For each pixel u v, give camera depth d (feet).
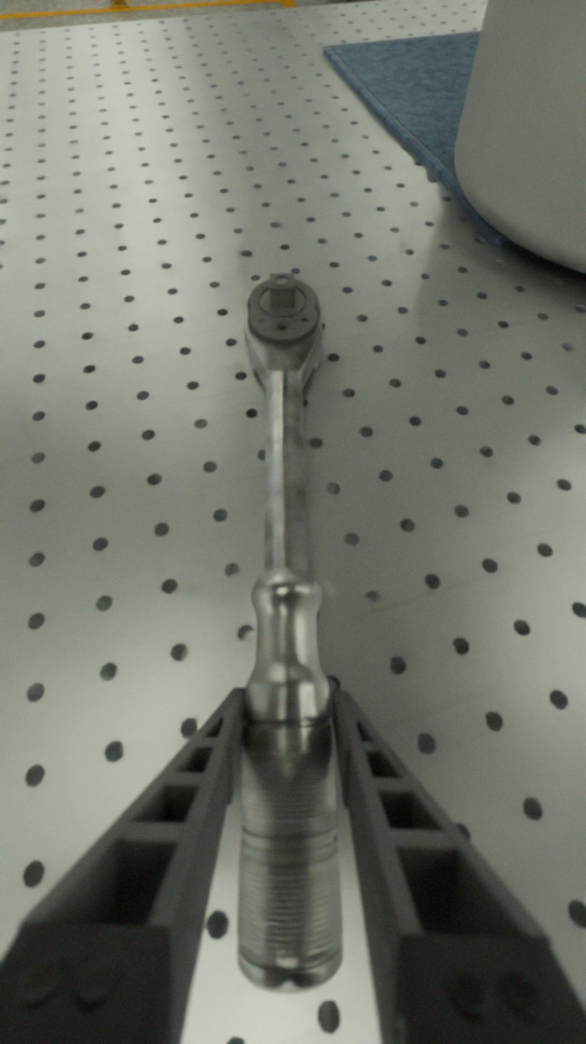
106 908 0.204
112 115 1.055
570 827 0.386
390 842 0.212
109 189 0.893
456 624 0.471
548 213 0.679
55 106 1.077
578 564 0.506
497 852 0.377
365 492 0.550
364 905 0.236
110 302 0.723
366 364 0.658
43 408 0.613
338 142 0.996
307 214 0.853
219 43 1.293
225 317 0.707
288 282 0.578
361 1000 0.334
